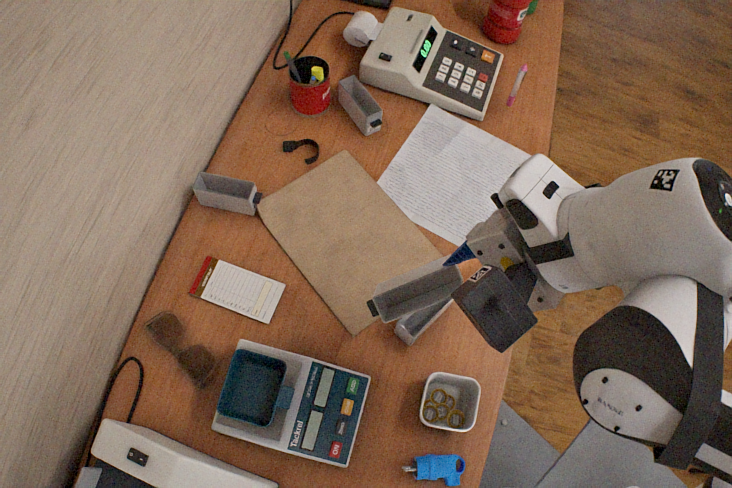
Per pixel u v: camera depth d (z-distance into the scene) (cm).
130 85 65.9
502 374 83.0
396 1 116.7
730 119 209.2
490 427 79.5
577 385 35.0
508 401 157.1
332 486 75.4
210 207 93.4
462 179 97.1
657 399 30.0
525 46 112.4
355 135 100.3
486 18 110.2
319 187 95.1
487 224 52.0
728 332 34.1
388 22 104.4
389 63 99.1
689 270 34.9
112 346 82.4
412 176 97.0
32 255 55.9
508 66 109.4
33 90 47.6
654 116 205.7
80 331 71.2
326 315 86.2
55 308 63.4
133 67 65.0
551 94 106.8
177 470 58.7
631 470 86.1
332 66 107.4
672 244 33.2
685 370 29.6
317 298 87.3
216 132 100.2
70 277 65.4
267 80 105.4
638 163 194.8
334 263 89.3
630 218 35.5
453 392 81.4
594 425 89.7
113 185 70.1
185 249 90.0
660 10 238.1
